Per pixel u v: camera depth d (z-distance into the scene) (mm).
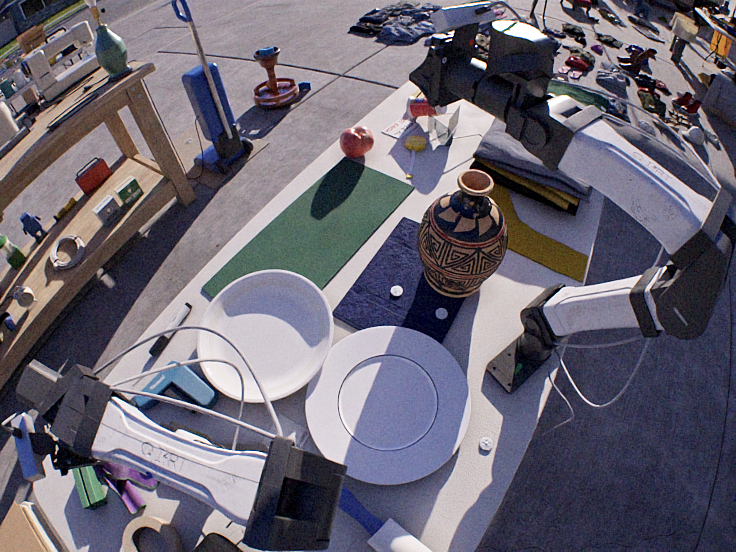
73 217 1736
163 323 712
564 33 3505
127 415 281
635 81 2857
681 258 262
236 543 466
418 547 427
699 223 246
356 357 637
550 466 1116
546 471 1108
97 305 1631
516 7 4196
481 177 553
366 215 850
